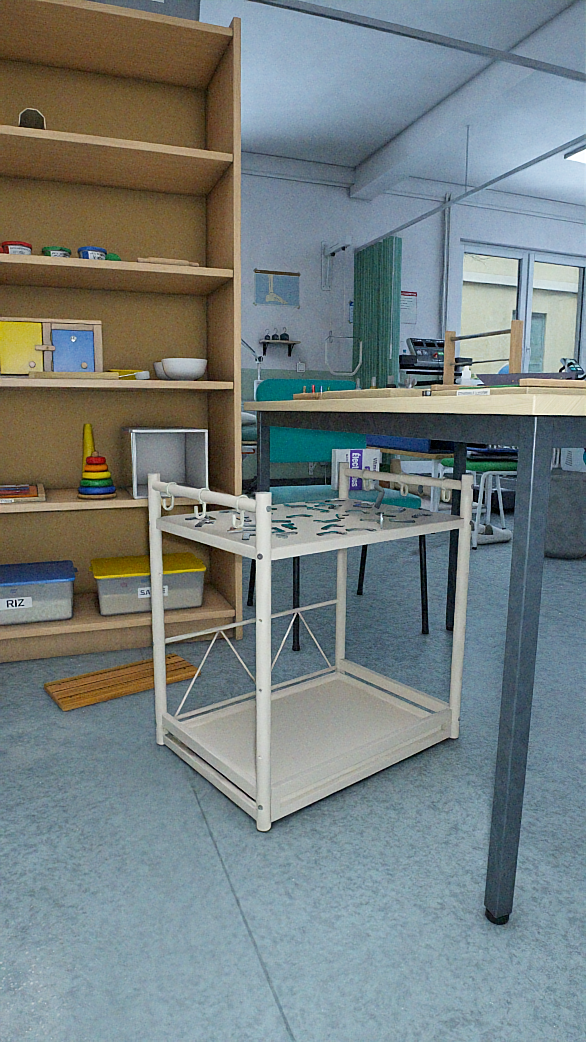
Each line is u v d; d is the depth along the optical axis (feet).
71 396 6.866
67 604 6.282
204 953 2.798
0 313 6.498
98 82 6.447
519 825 2.896
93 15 5.424
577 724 4.931
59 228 6.556
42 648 6.165
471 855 3.453
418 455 13.413
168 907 3.067
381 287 17.721
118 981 2.642
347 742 4.516
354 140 16.612
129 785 4.094
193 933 2.910
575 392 2.789
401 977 2.678
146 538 7.391
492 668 6.030
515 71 12.046
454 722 4.682
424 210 19.933
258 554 3.366
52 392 6.794
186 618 6.528
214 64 6.272
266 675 3.485
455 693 4.645
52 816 3.756
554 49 11.072
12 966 2.697
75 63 6.220
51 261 5.573
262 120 15.474
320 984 2.644
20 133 5.322
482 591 8.630
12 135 5.318
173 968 2.715
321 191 18.719
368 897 3.147
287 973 2.698
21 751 4.477
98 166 6.059
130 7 5.630
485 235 20.810
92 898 3.114
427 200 19.913
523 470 2.642
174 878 3.266
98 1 5.533
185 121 6.800
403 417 3.556
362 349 19.020
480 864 3.381
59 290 6.654
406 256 19.974
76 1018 2.463
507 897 2.949
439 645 6.626
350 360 19.892
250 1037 2.401
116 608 6.454
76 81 6.377
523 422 2.626
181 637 4.592
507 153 17.244
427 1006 2.537
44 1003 2.524
